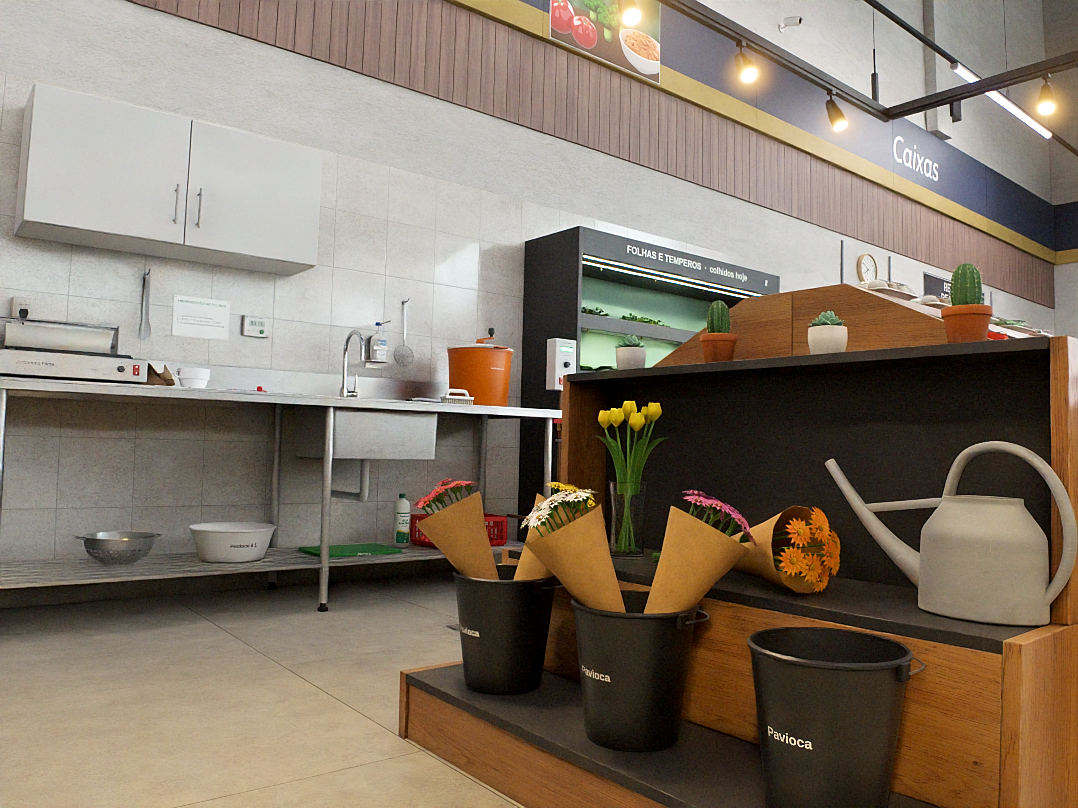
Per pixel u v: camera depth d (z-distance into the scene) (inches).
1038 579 50.79
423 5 178.02
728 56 244.05
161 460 141.94
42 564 123.10
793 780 46.16
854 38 295.61
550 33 198.82
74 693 85.90
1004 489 60.02
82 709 80.97
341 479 163.44
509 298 191.43
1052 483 50.86
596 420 93.28
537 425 187.06
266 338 154.60
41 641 106.82
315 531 159.61
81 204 123.72
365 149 168.97
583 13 206.03
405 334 172.70
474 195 186.00
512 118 192.80
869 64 301.79
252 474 152.11
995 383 60.97
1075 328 406.50
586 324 188.74
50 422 131.10
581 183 207.04
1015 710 46.11
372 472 167.82
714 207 240.30
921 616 53.86
